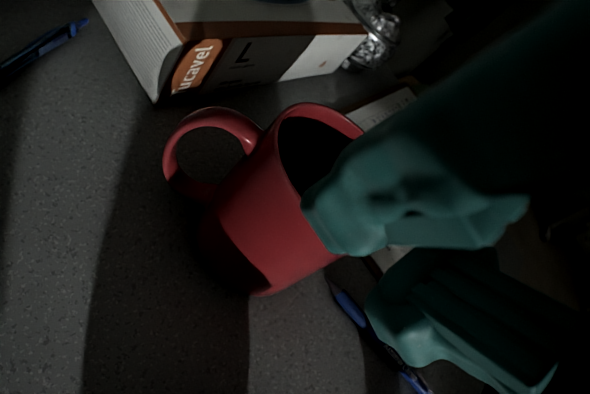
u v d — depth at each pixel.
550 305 0.058
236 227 0.202
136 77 0.272
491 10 0.919
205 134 0.286
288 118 0.208
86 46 0.258
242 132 0.187
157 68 0.252
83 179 0.214
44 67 0.230
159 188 0.242
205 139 0.284
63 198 0.202
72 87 0.237
